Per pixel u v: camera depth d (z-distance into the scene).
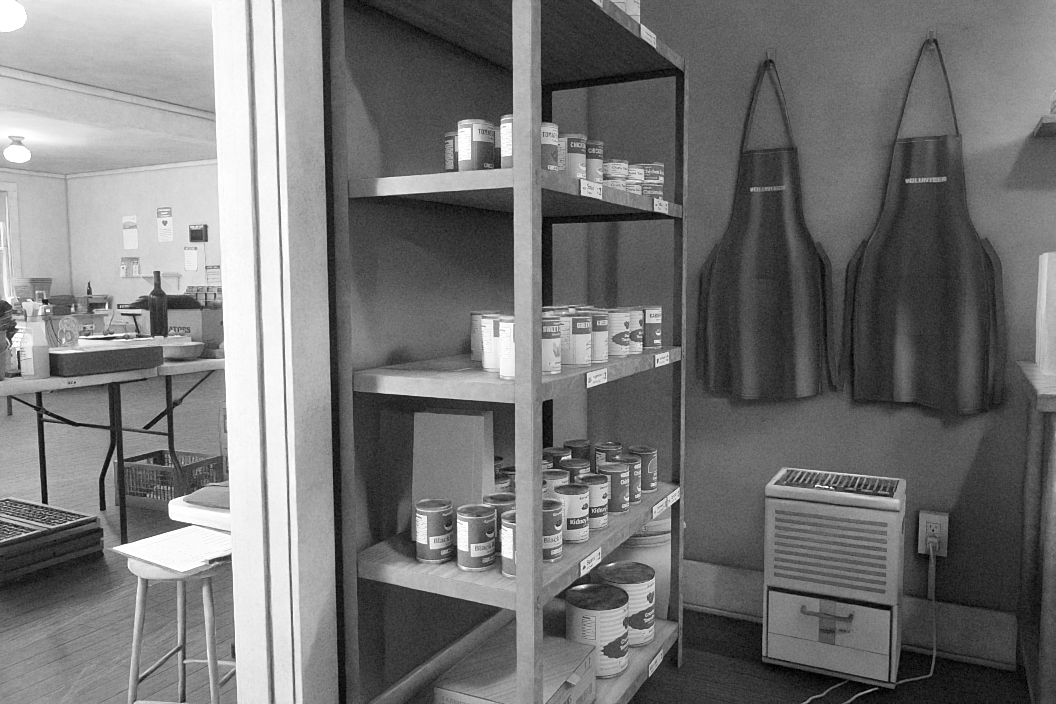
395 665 1.867
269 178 1.499
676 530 2.265
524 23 1.368
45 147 8.861
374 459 1.773
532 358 1.410
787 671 2.238
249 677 1.627
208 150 9.127
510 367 1.499
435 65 1.926
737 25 2.467
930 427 2.302
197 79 5.902
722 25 2.488
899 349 2.274
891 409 2.346
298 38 1.499
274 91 1.479
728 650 2.365
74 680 2.209
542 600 1.478
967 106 2.199
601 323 1.786
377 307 1.764
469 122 1.501
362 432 1.733
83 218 11.013
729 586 2.595
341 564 1.688
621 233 2.694
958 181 2.210
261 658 1.591
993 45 2.160
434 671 1.980
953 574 2.303
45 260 10.909
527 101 1.377
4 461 4.904
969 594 2.288
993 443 2.231
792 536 2.186
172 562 1.825
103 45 5.038
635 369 1.878
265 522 1.569
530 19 1.363
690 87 2.549
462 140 1.512
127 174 10.521
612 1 1.817
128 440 5.529
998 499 2.236
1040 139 2.127
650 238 2.648
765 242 2.457
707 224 2.557
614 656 1.964
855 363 2.350
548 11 1.701
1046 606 1.641
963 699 2.084
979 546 2.267
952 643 2.302
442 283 1.984
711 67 2.513
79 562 3.134
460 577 1.542
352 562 1.640
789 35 2.399
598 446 2.195
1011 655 2.234
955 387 2.217
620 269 2.705
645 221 2.652
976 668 2.249
